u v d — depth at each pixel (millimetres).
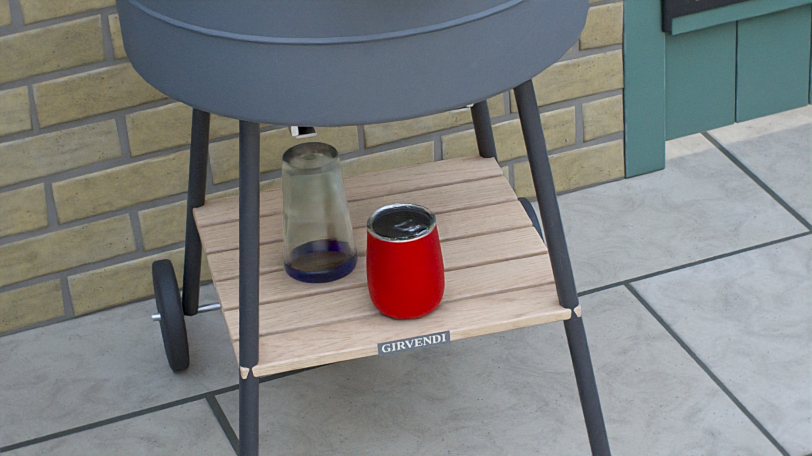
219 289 2536
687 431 2647
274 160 2968
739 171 3205
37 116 2806
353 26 2139
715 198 3141
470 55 2193
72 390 2819
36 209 2868
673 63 3172
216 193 2960
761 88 3253
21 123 2800
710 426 2653
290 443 2684
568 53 3066
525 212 2646
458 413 2714
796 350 2785
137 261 2962
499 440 2658
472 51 2192
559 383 2756
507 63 2226
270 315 2478
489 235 2602
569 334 2465
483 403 2729
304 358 2398
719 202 3130
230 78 2204
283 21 2143
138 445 2700
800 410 2670
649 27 3091
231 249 2623
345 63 2161
